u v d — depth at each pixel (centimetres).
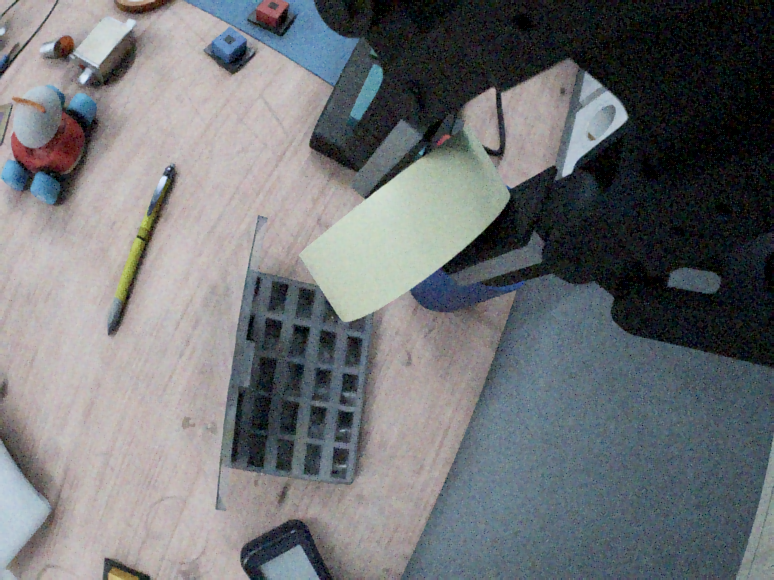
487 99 45.4
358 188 10.6
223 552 29.8
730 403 15.4
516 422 32.5
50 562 23.5
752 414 13.8
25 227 26.7
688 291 6.6
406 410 36.9
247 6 36.5
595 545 19.4
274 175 35.6
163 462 29.3
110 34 28.3
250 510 31.2
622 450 21.3
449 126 39.0
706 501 14.3
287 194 35.8
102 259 29.4
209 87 34.3
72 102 26.8
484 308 41.1
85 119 28.1
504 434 33.2
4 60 25.2
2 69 25.7
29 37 27.1
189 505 29.5
